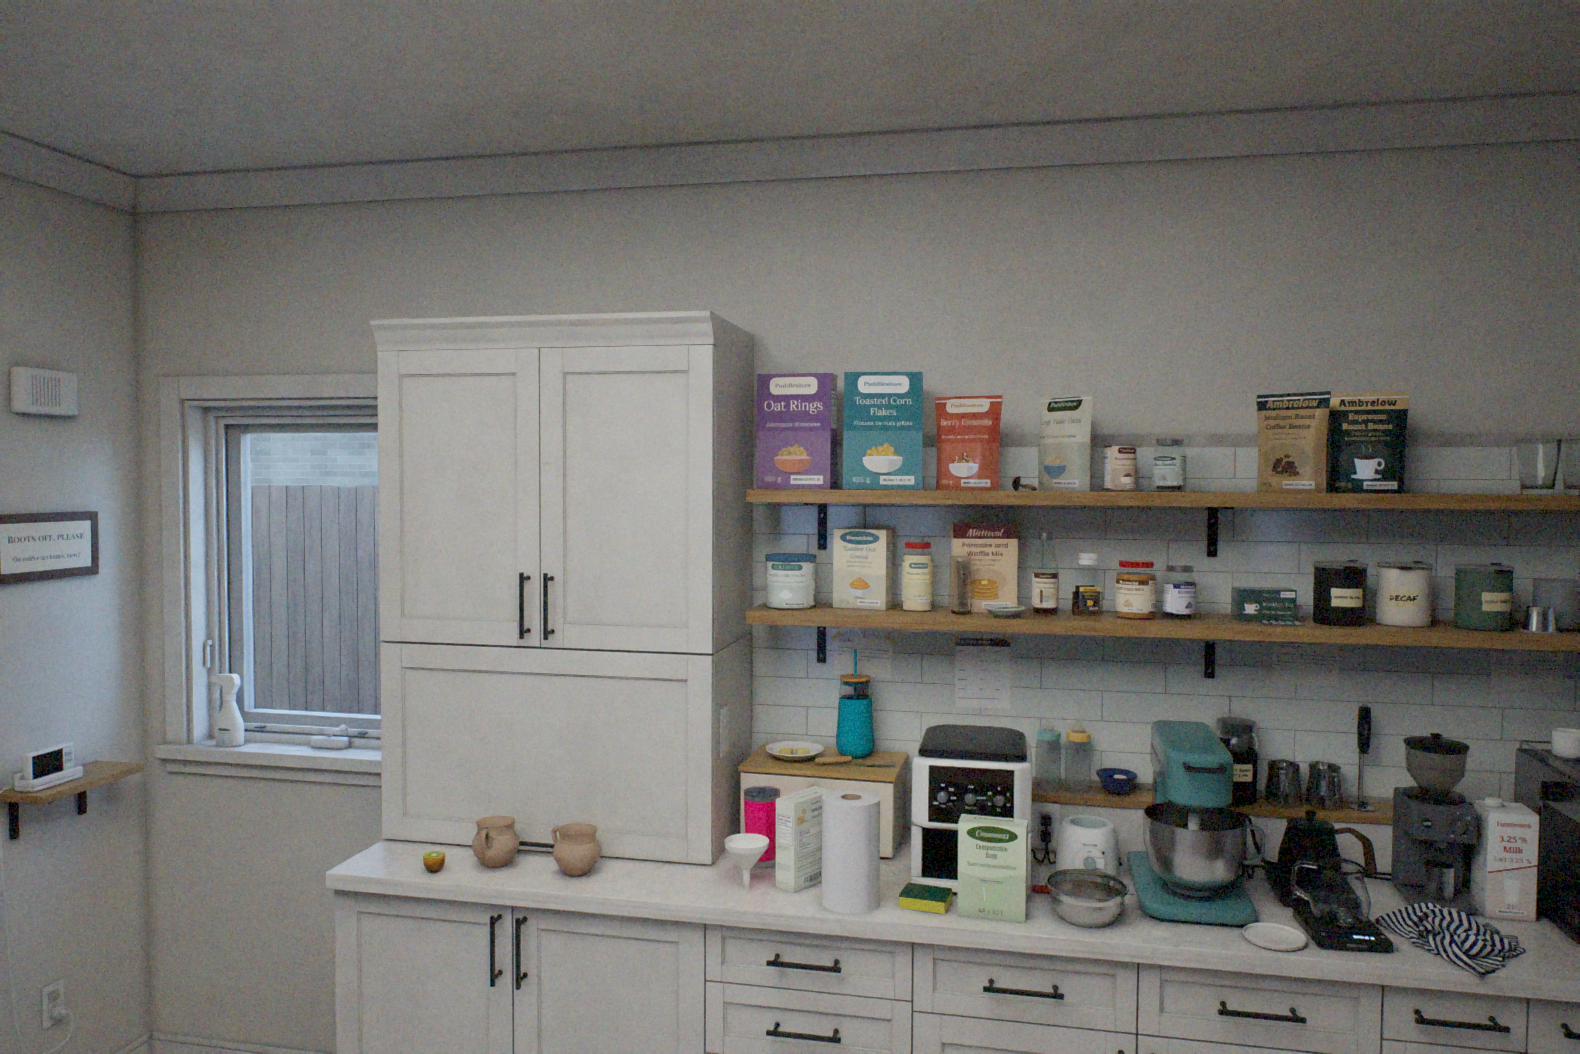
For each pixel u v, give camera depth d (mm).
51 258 3034
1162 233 2719
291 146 2935
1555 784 2246
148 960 3411
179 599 3318
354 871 2557
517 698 2695
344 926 2583
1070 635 2606
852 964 2344
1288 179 2655
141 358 3331
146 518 3350
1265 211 2669
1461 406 2598
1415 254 2605
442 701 2737
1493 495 2374
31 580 2961
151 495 3343
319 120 2719
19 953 2965
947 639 2858
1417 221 2601
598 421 2624
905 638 2880
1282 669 2693
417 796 2761
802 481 2780
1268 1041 2170
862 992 2334
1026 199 2782
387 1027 2579
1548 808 2332
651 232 2987
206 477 3382
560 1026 2489
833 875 2334
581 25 2139
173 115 2686
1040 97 2529
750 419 2917
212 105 2612
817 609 2767
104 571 3226
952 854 2605
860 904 2325
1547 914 2297
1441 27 2126
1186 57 2284
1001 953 2271
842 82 2440
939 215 2828
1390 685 2645
